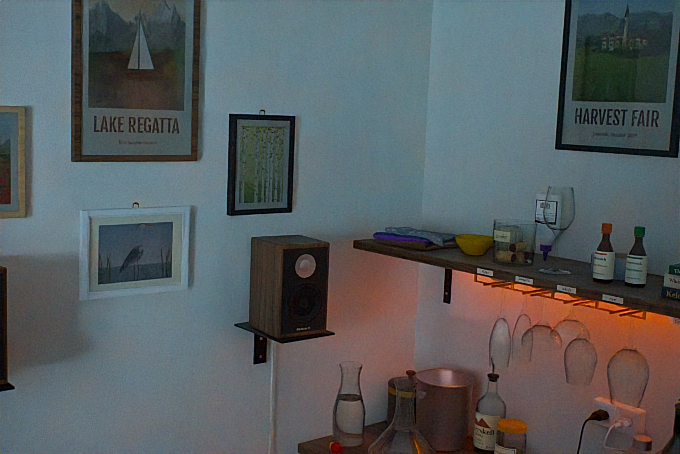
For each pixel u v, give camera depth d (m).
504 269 2.149
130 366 2.175
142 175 2.131
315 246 2.243
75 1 1.953
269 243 2.228
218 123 2.250
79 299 2.062
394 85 2.624
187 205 2.221
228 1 2.224
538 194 2.284
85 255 2.044
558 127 2.342
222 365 2.351
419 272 2.788
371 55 2.551
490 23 2.520
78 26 1.964
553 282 2.020
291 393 2.517
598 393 2.313
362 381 2.691
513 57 2.465
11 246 1.948
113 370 2.146
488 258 2.307
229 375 2.370
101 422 2.143
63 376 2.065
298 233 2.461
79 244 2.046
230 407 2.385
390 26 2.584
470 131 2.598
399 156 2.673
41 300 2.008
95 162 2.050
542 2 2.382
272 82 2.341
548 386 2.434
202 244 2.264
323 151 2.481
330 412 2.622
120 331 2.145
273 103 2.351
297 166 2.429
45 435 2.054
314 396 2.574
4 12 1.876
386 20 2.571
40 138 1.960
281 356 2.476
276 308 2.212
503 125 2.504
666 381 2.165
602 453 2.314
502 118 2.505
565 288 1.996
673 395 2.153
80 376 2.092
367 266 2.645
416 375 2.560
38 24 1.925
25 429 2.021
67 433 2.089
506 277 2.123
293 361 2.507
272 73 2.337
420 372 2.599
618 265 2.067
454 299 2.681
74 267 2.049
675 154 2.100
